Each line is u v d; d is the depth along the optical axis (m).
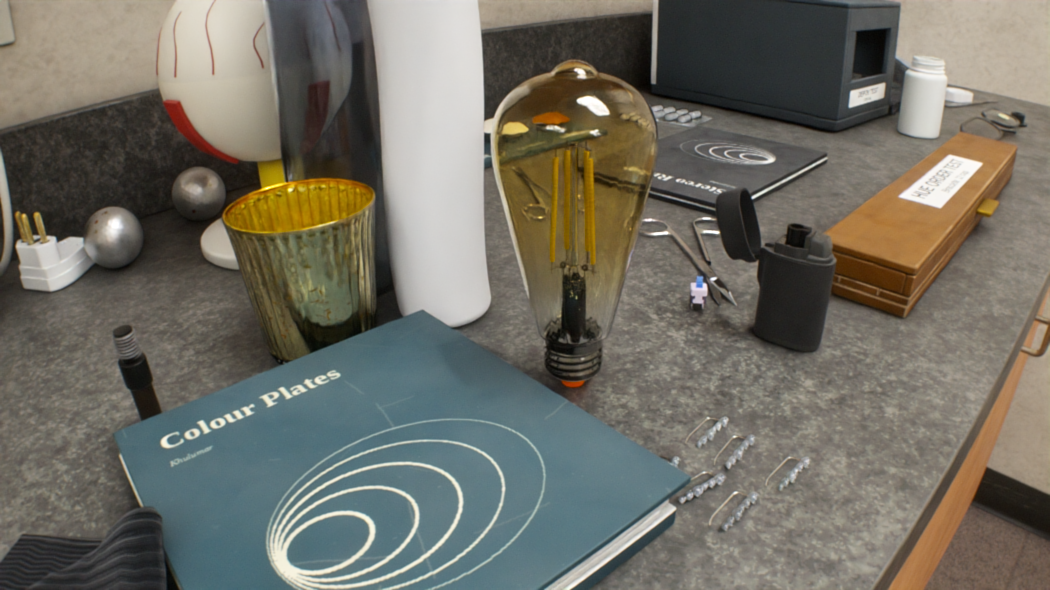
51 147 0.470
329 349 0.313
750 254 0.330
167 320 0.382
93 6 0.472
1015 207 0.507
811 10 0.670
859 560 0.214
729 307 0.374
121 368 0.265
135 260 0.463
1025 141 0.701
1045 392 1.143
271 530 0.214
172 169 0.546
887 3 0.694
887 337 0.339
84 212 0.505
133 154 0.519
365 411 0.271
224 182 0.583
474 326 0.365
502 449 0.248
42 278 0.418
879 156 0.630
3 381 0.325
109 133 0.499
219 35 0.366
